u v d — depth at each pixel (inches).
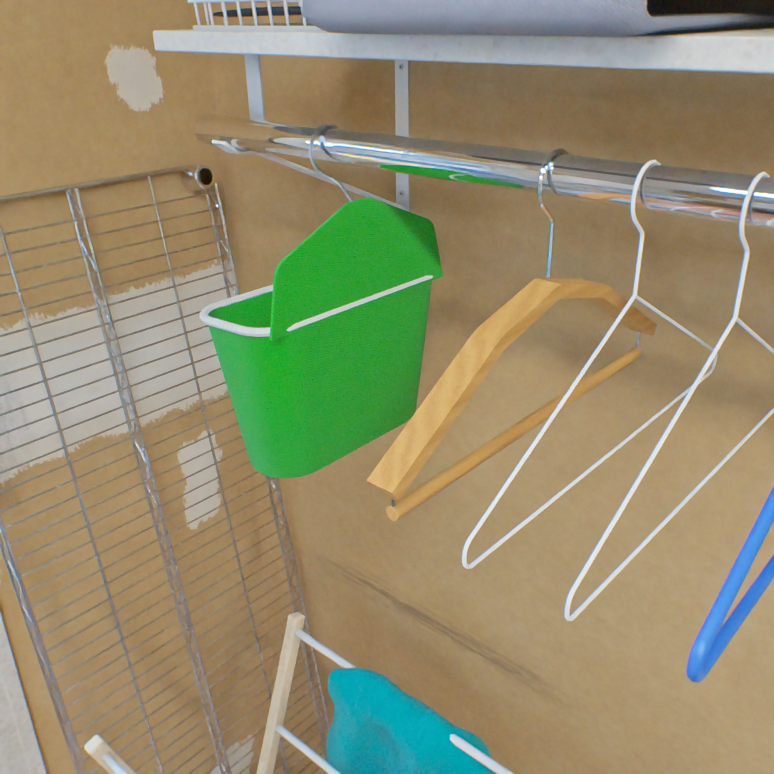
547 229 37.48
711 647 17.48
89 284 47.50
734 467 35.16
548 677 47.61
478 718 53.50
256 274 53.59
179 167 48.13
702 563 37.88
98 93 44.68
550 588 45.07
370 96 41.94
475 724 53.94
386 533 53.50
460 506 47.78
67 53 42.80
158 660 60.36
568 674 46.39
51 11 41.59
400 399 35.16
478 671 51.84
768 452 33.90
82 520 51.76
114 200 47.21
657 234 33.97
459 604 50.88
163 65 47.16
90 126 44.86
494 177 24.78
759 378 33.10
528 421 26.89
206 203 52.15
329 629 62.46
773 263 31.22
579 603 43.97
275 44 27.25
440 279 42.90
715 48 18.07
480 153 25.00
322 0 22.45
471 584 49.46
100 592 54.47
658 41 18.85
